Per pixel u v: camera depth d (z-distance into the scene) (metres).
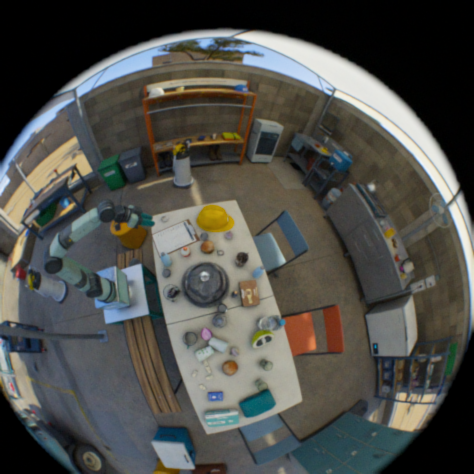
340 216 1.988
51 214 1.564
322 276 2.021
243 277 1.100
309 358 1.657
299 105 1.462
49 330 1.297
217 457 1.091
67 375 1.155
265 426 0.978
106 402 1.183
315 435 1.161
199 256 1.115
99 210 0.401
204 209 1.084
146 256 1.848
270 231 2.141
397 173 0.951
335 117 1.270
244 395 0.853
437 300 0.691
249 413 0.773
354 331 1.815
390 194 1.294
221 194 2.271
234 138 2.000
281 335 1.002
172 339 0.927
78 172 1.517
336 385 1.541
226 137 1.962
